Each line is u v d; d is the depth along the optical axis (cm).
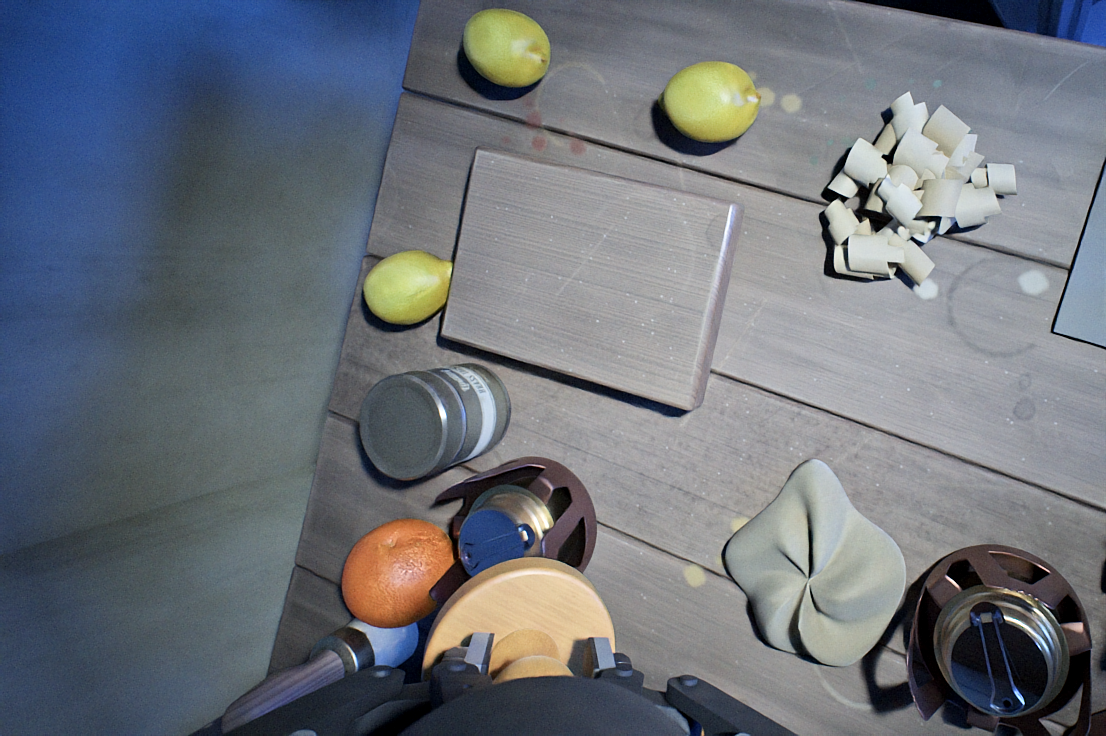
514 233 53.9
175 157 81.7
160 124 79.5
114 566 80.3
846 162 47.8
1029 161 47.3
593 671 23.3
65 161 73.6
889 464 50.0
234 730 16.9
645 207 50.9
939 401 49.0
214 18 81.4
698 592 54.0
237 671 70.3
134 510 88.9
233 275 91.2
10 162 70.6
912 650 45.2
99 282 78.7
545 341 53.3
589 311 52.2
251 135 88.5
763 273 52.4
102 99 74.6
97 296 78.9
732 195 53.0
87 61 73.0
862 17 50.2
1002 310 47.8
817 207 51.3
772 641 50.5
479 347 54.9
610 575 56.0
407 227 60.9
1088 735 44.5
